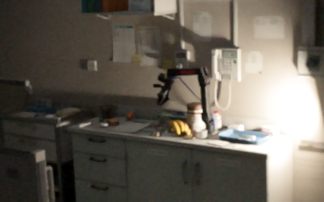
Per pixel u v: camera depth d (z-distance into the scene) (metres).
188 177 3.900
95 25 4.656
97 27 4.649
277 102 3.949
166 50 4.343
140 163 4.096
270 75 3.938
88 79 4.805
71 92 4.933
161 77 4.108
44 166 2.958
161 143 3.950
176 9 4.215
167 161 3.967
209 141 3.836
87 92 4.838
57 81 4.995
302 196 3.986
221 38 4.078
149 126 4.310
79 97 4.896
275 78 3.923
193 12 4.157
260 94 4.004
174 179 3.965
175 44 4.291
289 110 3.914
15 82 2.910
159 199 4.068
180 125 3.996
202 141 3.852
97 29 4.653
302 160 3.935
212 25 4.098
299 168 3.958
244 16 3.956
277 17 3.832
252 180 3.645
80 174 4.427
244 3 3.937
